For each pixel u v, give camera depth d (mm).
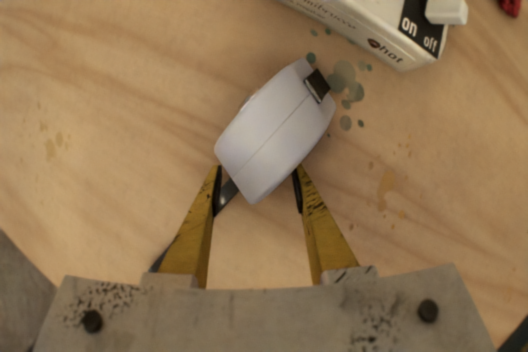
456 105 190
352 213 199
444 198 196
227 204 201
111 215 204
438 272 76
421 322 64
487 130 191
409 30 138
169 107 196
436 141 193
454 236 199
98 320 63
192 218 129
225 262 204
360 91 192
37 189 205
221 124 196
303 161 197
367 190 197
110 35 193
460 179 195
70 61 195
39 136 201
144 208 203
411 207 198
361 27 154
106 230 205
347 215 199
